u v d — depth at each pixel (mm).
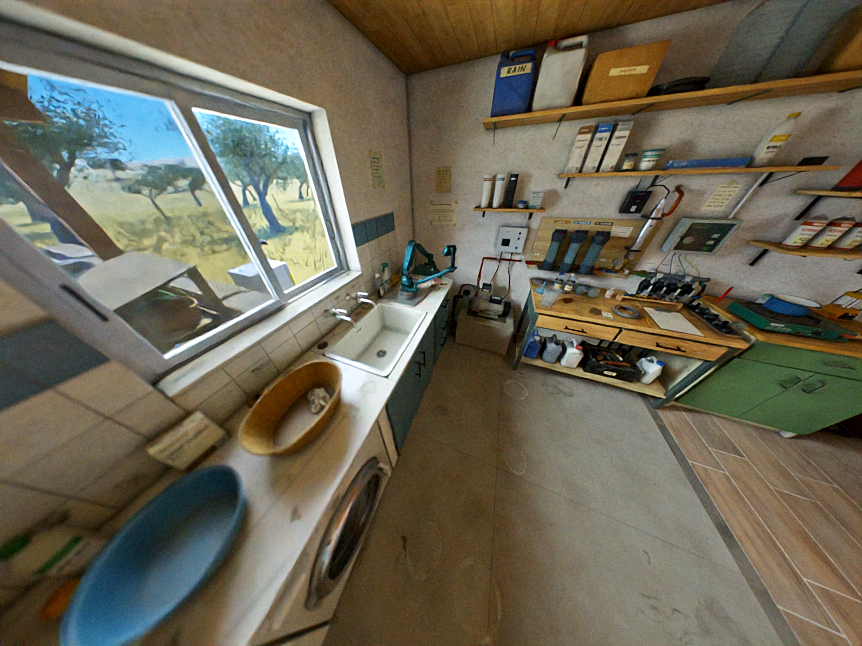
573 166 1376
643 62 1011
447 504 1208
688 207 1371
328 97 986
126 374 566
